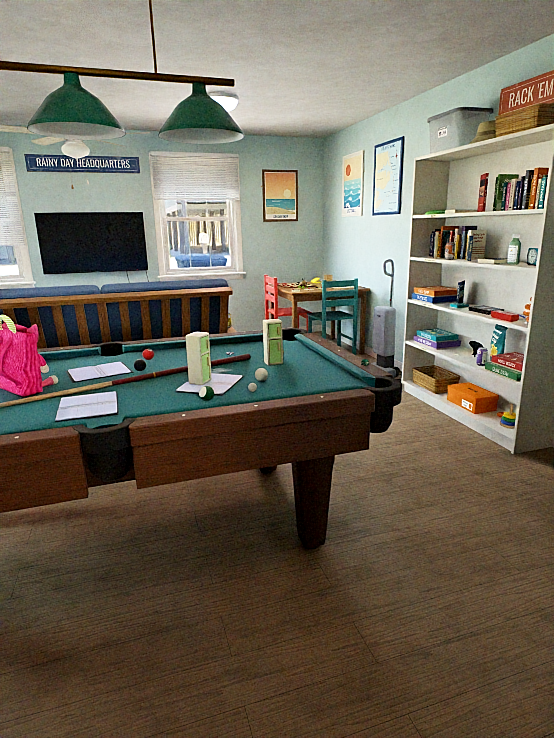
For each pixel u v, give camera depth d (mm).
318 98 4042
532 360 2793
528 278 3084
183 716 1398
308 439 1717
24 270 5217
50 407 1762
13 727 1376
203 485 2654
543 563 2001
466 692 1455
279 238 6012
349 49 2933
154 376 2085
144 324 3473
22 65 1640
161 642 1650
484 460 2880
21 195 5023
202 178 5485
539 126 2608
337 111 4511
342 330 5909
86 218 5189
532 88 2894
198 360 1935
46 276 5300
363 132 4918
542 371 2842
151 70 3257
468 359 3400
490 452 2980
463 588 1871
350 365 2090
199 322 3627
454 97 3577
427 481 2656
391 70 3344
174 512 2406
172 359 2383
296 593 1860
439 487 2593
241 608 1792
